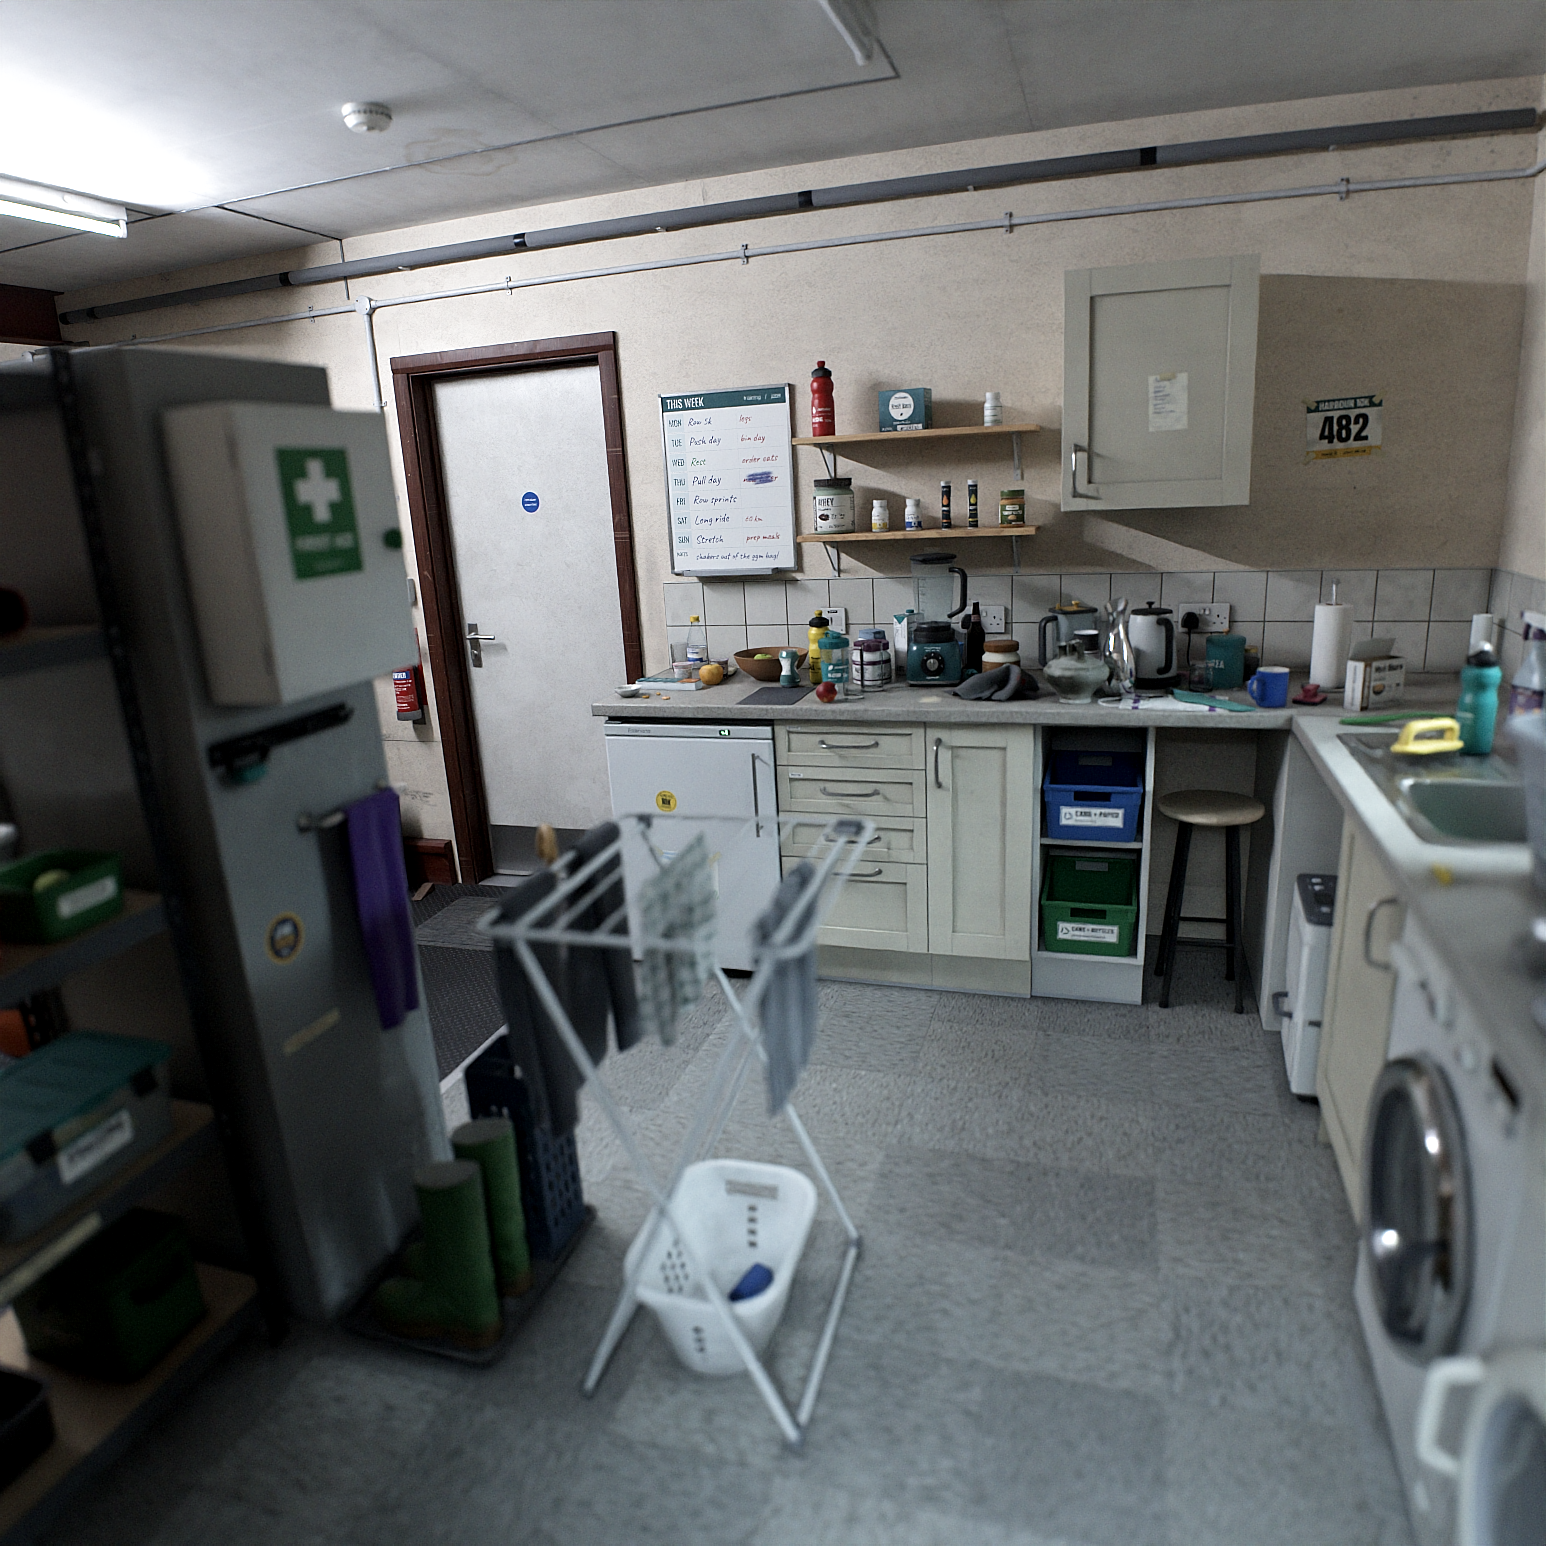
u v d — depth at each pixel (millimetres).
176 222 3316
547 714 4119
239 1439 1750
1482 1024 1218
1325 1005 2278
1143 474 2855
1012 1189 2300
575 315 3530
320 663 1717
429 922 3935
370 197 3228
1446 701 2665
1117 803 2867
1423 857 1645
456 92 2431
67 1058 1721
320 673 1718
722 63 2364
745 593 3612
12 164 2631
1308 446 2972
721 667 3410
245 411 1541
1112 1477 1607
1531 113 2537
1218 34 2300
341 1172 2015
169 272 3972
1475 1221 1316
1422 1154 1404
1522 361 2733
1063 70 2498
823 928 3217
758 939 1537
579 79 2407
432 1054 2289
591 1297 2052
